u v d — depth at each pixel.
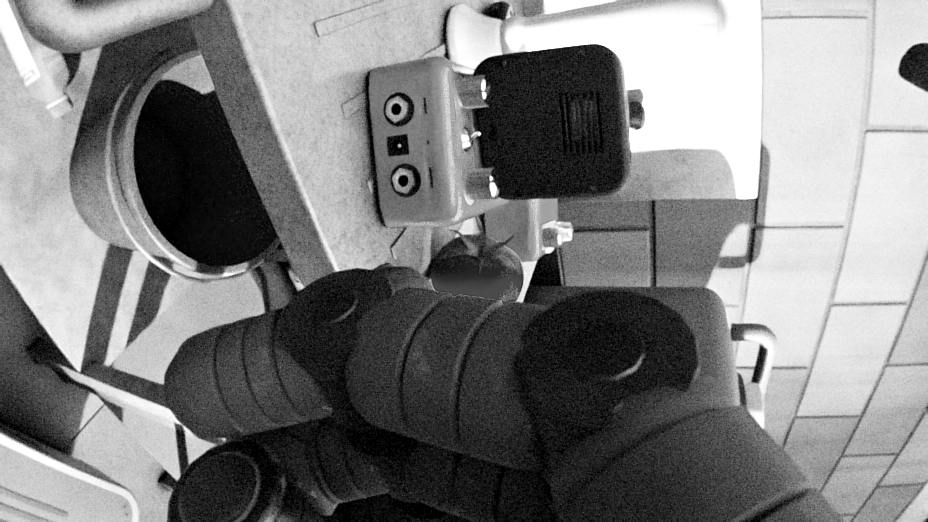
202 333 0.101
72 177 0.555
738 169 0.606
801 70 0.659
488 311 0.085
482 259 0.300
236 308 0.998
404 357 0.081
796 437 1.114
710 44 0.296
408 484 0.107
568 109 0.265
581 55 0.245
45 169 0.531
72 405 0.749
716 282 0.937
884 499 1.151
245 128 0.204
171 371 0.092
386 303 0.092
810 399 1.024
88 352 0.591
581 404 0.063
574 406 0.063
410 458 0.106
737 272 0.908
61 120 0.548
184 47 0.747
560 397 0.065
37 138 0.515
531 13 0.582
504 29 0.357
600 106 0.247
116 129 0.472
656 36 0.314
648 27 0.314
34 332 0.690
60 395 0.727
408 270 0.166
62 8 0.110
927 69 0.211
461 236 0.322
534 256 0.414
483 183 0.258
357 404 0.087
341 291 0.098
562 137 0.261
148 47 0.677
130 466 0.854
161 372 0.808
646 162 0.648
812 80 0.660
